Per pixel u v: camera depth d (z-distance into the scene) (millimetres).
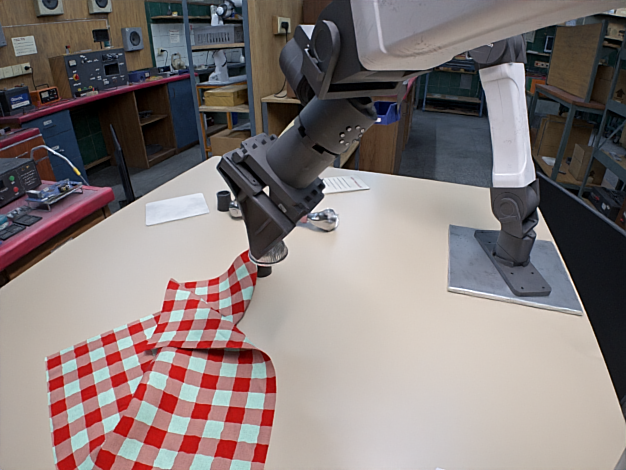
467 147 4000
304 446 340
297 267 613
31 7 2265
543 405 366
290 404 383
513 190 524
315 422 364
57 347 441
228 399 386
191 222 758
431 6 160
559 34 2808
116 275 590
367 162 2466
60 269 604
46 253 773
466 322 491
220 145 2080
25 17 2245
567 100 2365
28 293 540
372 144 2386
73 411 357
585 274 1259
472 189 915
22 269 713
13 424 333
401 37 183
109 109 3165
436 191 899
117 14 3128
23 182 874
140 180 3127
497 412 364
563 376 398
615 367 1081
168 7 3816
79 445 323
